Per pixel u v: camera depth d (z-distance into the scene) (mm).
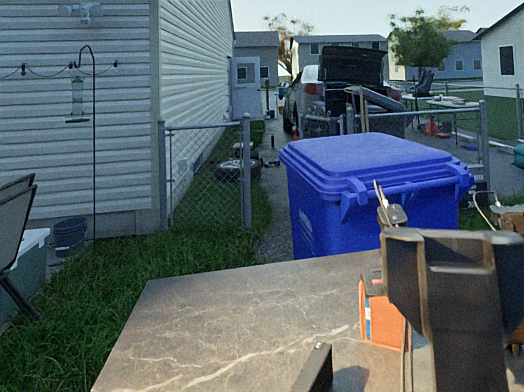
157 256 2843
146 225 3324
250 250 2871
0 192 1813
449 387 204
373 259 1112
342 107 4071
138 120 3365
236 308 903
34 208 3184
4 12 3226
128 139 3345
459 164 1553
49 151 3223
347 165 1430
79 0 3338
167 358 751
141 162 3354
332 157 1557
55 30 3297
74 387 1688
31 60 3241
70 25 3313
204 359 744
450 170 1483
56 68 3278
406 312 236
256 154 5403
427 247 249
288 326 832
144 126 3375
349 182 1339
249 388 671
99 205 3268
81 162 3262
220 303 925
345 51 6071
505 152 5898
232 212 3601
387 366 709
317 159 1567
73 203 3241
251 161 5077
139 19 3423
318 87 5599
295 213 1847
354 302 909
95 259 2764
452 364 207
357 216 1382
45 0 3289
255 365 724
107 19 3375
